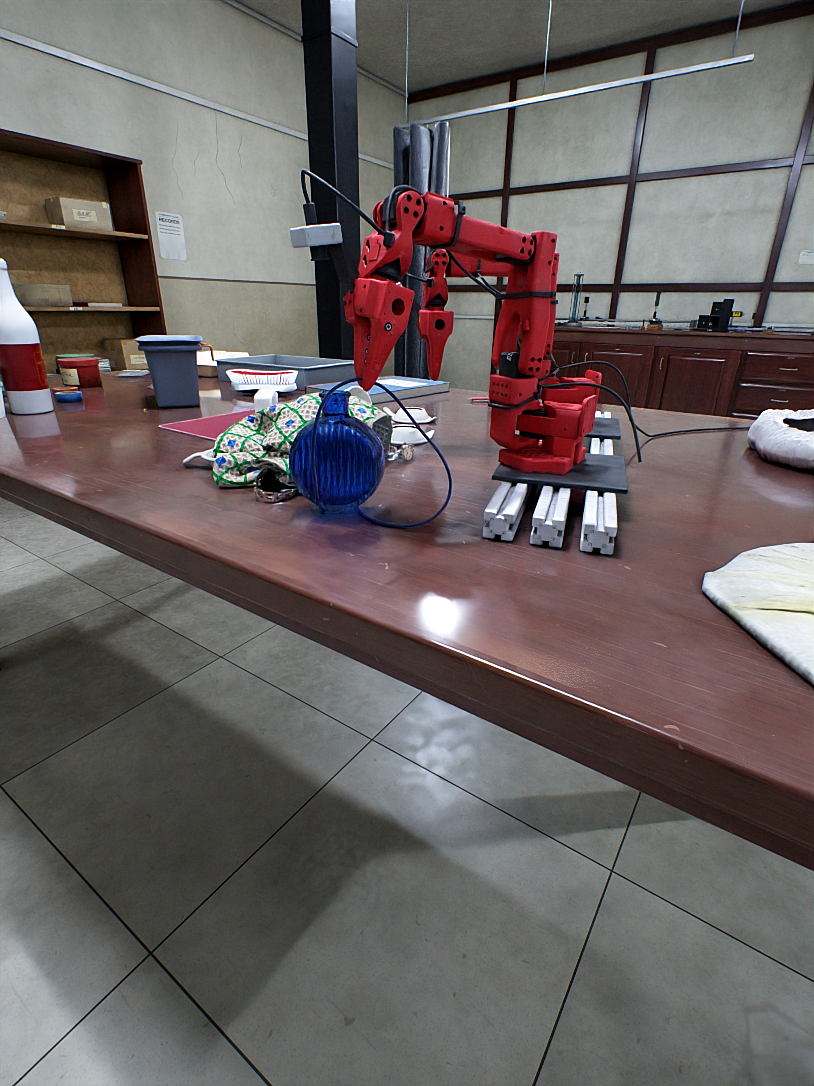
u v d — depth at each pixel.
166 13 3.538
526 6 3.874
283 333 4.942
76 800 1.189
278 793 1.213
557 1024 0.829
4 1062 0.779
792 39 3.859
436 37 4.340
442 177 3.669
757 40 3.962
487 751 1.336
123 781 1.238
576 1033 0.819
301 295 5.010
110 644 1.731
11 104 3.010
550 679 0.337
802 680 0.339
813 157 3.975
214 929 0.948
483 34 4.281
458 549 0.515
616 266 4.926
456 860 1.072
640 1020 0.835
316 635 0.580
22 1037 0.806
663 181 4.548
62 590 2.049
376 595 0.431
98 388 1.430
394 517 0.590
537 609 0.414
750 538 0.549
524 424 0.652
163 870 1.045
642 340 4.385
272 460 0.643
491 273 0.771
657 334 4.310
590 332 4.591
